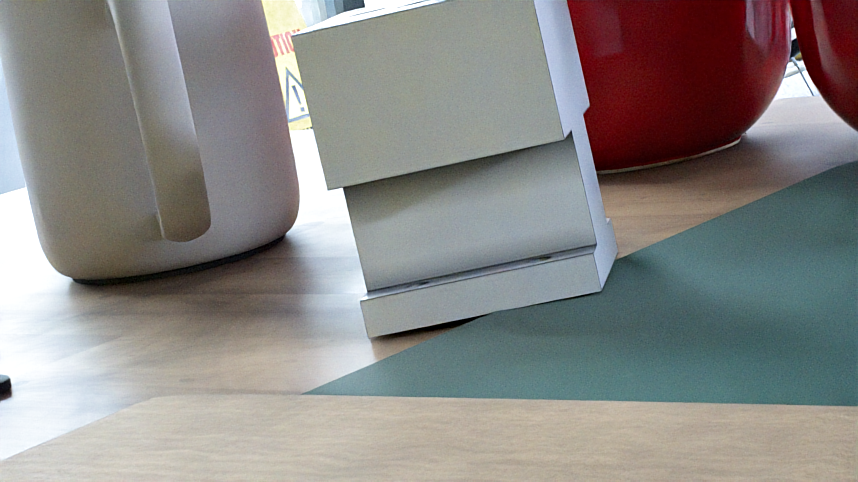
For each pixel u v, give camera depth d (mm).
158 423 536
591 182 624
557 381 524
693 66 765
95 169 744
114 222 746
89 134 742
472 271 613
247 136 754
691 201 719
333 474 467
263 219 760
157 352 648
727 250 624
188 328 672
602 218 632
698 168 772
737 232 645
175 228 700
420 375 552
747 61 775
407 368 561
